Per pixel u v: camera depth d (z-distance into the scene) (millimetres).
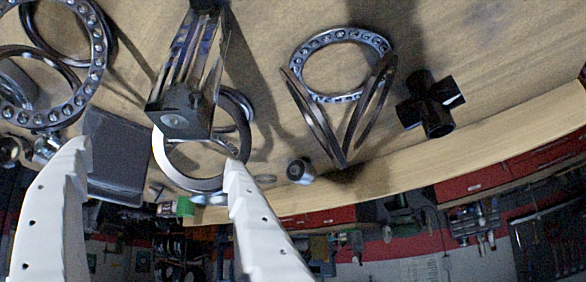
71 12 120
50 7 109
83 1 109
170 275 4616
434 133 206
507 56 184
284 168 458
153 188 530
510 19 142
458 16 150
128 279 4961
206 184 217
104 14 130
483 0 131
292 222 2340
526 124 255
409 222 1875
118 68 185
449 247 1742
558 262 948
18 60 140
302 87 146
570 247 914
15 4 67
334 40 174
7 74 132
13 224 2710
